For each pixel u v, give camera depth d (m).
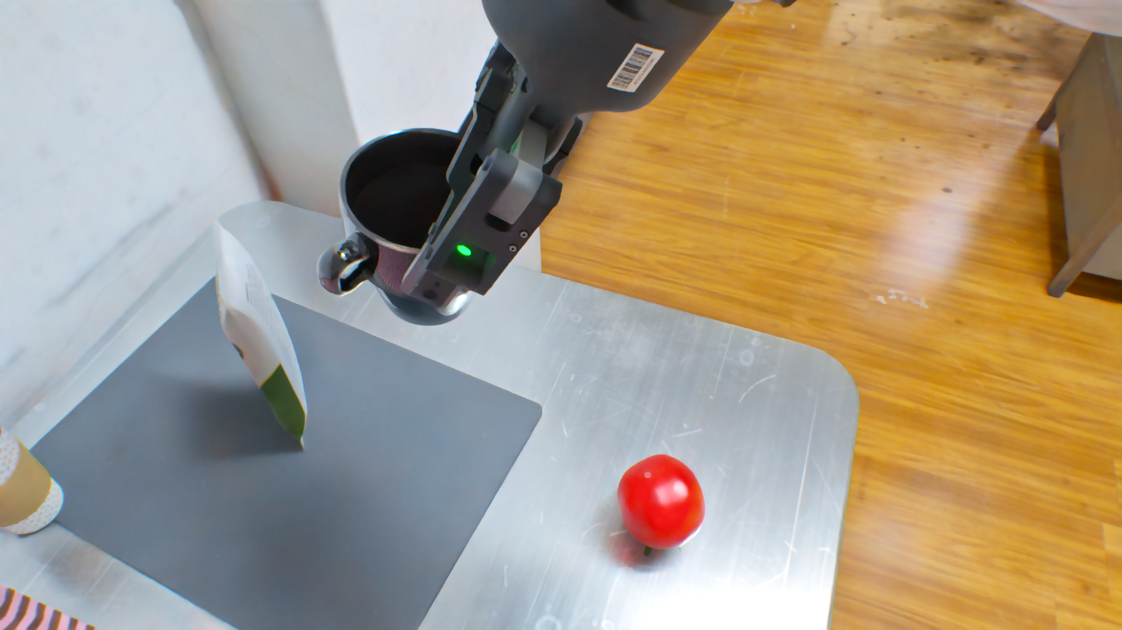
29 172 0.572
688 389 0.603
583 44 0.220
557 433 0.578
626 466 0.559
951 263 1.707
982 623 1.192
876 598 1.219
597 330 0.644
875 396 1.474
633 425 0.582
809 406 0.591
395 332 0.645
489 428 0.577
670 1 0.208
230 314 0.433
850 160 1.951
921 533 1.290
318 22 0.641
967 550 1.270
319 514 0.532
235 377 0.611
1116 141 1.515
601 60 0.223
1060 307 1.618
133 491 0.546
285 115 0.748
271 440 0.572
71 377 0.618
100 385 0.607
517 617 0.488
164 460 0.562
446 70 0.867
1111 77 1.631
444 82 0.871
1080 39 2.323
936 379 1.499
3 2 0.520
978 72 2.211
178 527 0.527
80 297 0.646
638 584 0.502
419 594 0.495
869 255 1.726
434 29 0.814
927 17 2.420
